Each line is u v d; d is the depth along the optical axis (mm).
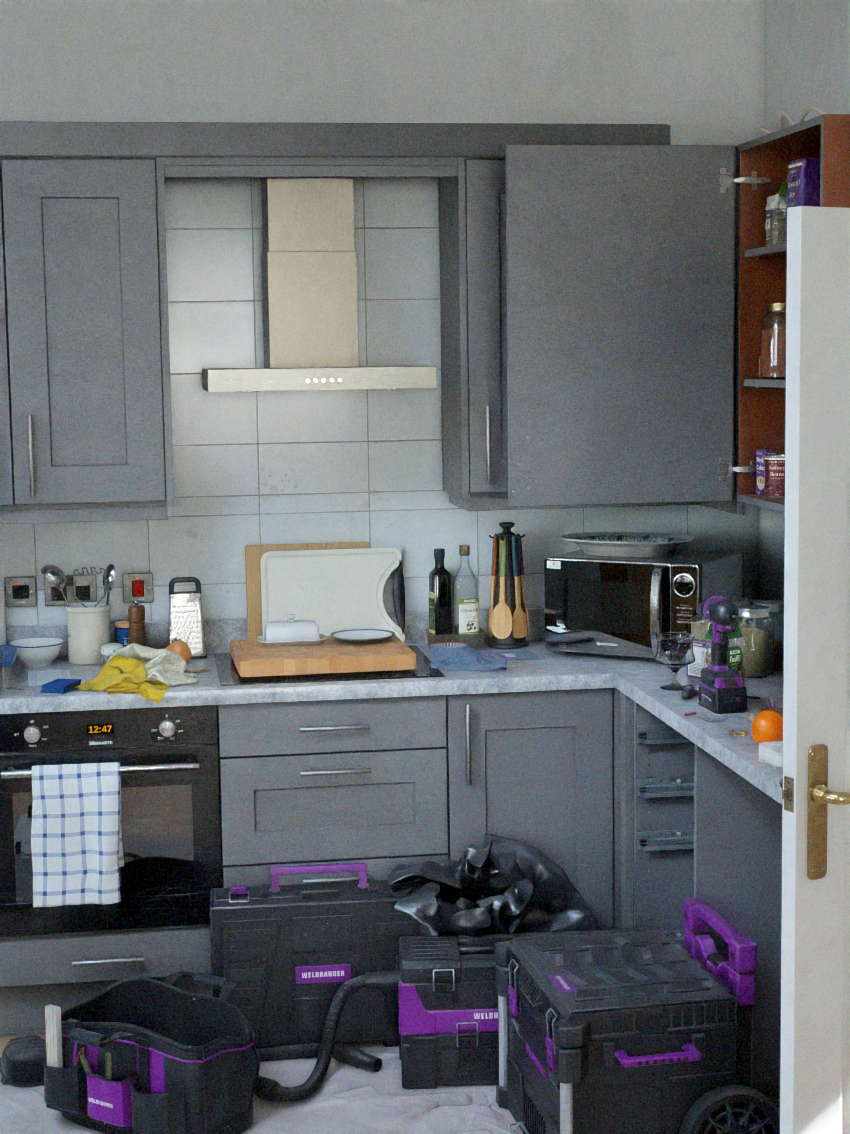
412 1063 4339
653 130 4925
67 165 4718
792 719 3050
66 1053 4151
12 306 4737
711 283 4670
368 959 4577
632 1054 3752
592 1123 3750
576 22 5205
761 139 4485
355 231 5169
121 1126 4037
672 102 5271
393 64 5141
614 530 5379
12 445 5077
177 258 5103
